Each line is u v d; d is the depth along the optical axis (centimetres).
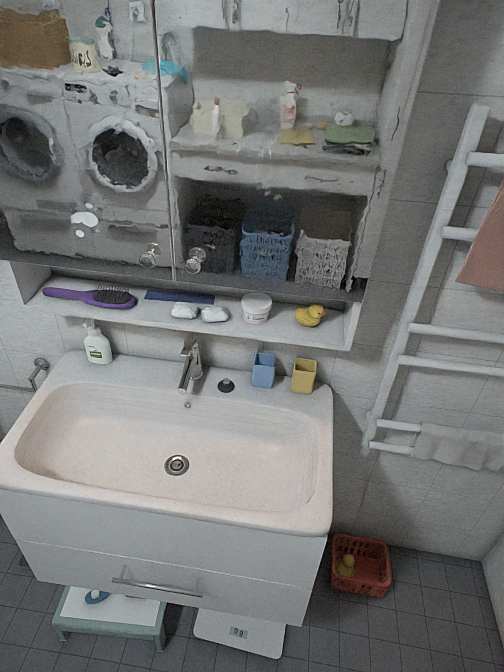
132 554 120.1
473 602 170.4
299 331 109.3
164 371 133.3
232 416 129.8
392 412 137.4
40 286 118.5
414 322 116.0
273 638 156.5
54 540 121.3
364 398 135.5
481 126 80.0
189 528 107.2
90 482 120.5
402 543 182.4
